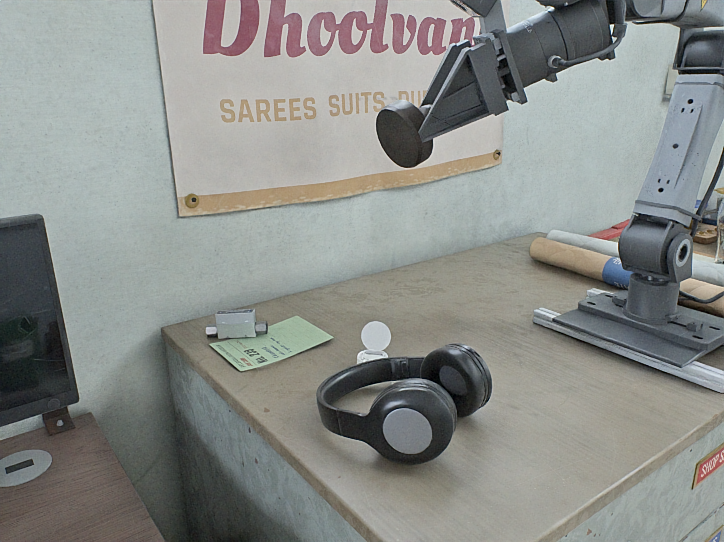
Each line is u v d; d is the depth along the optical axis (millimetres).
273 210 1031
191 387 879
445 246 1303
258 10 914
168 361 954
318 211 1086
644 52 1565
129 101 852
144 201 898
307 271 1104
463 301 1021
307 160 1028
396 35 1078
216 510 900
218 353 847
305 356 833
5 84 760
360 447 629
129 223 893
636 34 1525
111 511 703
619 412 685
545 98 1378
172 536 1072
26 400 701
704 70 787
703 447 693
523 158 1384
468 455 613
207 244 975
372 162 1123
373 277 1148
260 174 992
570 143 1474
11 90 765
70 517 694
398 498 553
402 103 626
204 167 931
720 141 1935
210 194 948
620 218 1693
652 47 1581
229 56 915
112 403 946
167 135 894
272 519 716
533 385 746
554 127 1423
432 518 528
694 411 684
